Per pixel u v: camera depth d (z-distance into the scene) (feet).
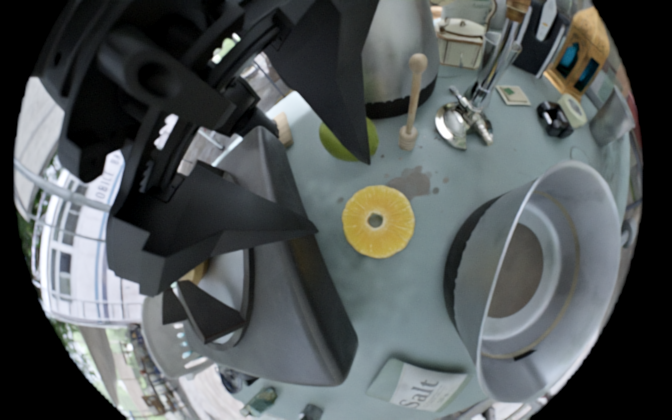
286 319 0.240
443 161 0.441
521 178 0.289
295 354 0.198
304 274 0.302
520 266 0.206
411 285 0.353
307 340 0.208
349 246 0.477
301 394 0.268
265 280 0.294
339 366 0.178
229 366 0.221
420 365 0.221
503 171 0.330
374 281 0.402
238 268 0.326
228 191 0.206
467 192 0.374
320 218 0.558
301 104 0.882
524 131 0.311
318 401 0.236
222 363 0.231
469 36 0.369
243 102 0.504
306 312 0.241
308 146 0.718
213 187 0.188
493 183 0.339
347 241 0.486
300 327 0.223
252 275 0.303
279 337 0.226
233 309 0.271
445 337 0.238
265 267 0.307
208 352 0.262
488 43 0.223
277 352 0.211
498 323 0.170
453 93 0.419
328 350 0.197
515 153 0.319
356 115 0.186
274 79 4.939
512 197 0.176
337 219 0.530
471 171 0.387
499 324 0.167
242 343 0.244
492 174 0.348
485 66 0.290
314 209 0.582
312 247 0.407
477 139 0.404
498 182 0.331
